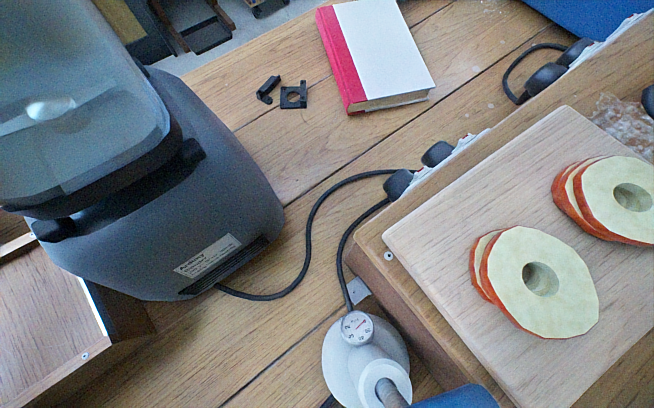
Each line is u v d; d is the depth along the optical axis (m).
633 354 0.173
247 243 0.267
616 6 0.390
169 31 1.615
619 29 0.308
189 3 1.756
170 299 0.276
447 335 0.175
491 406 0.119
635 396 0.166
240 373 0.289
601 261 0.178
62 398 0.270
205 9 1.740
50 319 0.254
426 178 0.214
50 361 0.243
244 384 0.286
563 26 0.441
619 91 0.241
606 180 0.177
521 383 0.155
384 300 0.259
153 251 0.193
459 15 0.475
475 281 0.168
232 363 0.292
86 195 0.155
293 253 0.332
